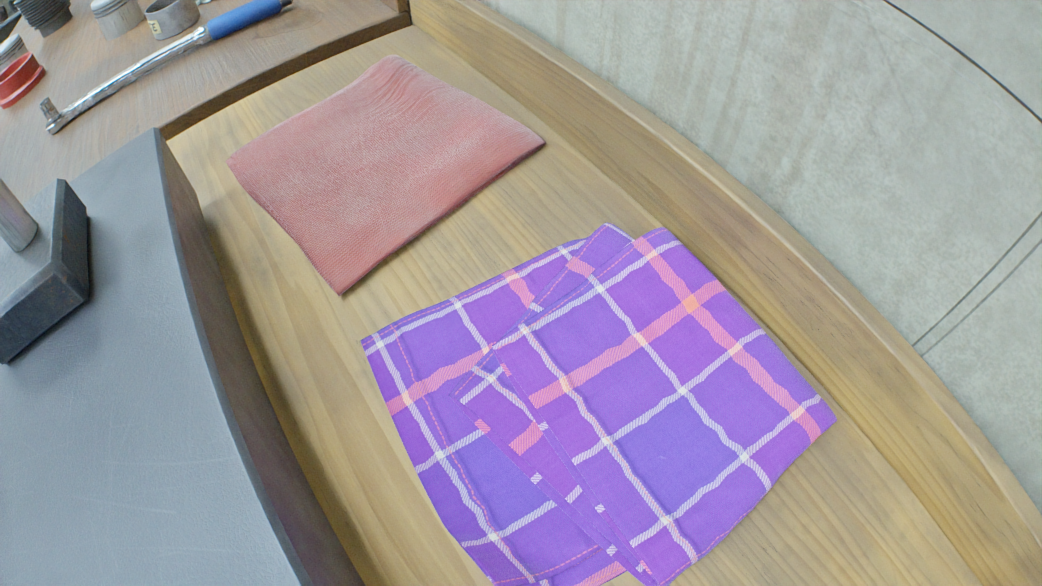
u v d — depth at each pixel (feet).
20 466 0.473
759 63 0.762
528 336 0.862
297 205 1.043
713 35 0.810
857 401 0.756
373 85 1.272
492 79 1.299
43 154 1.321
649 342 0.855
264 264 0.994
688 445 0.751
